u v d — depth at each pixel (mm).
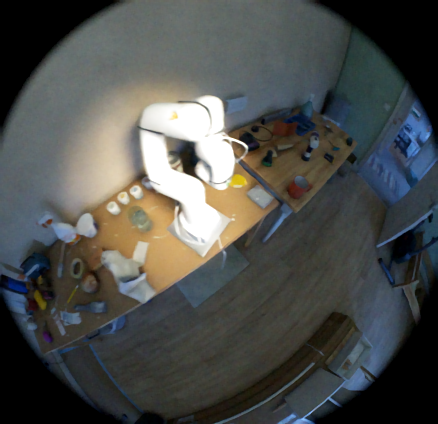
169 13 259
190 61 509
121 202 719
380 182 1830
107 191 758
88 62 261
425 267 876
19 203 347
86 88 337
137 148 711
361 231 1445
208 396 754
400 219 1056
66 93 288
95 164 602
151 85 510
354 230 1457
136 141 678
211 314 1153
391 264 1135
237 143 957
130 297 547
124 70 385
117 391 652
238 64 638
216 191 777
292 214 1565
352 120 1476
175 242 662
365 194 1699
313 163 893
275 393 590
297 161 894
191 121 282
